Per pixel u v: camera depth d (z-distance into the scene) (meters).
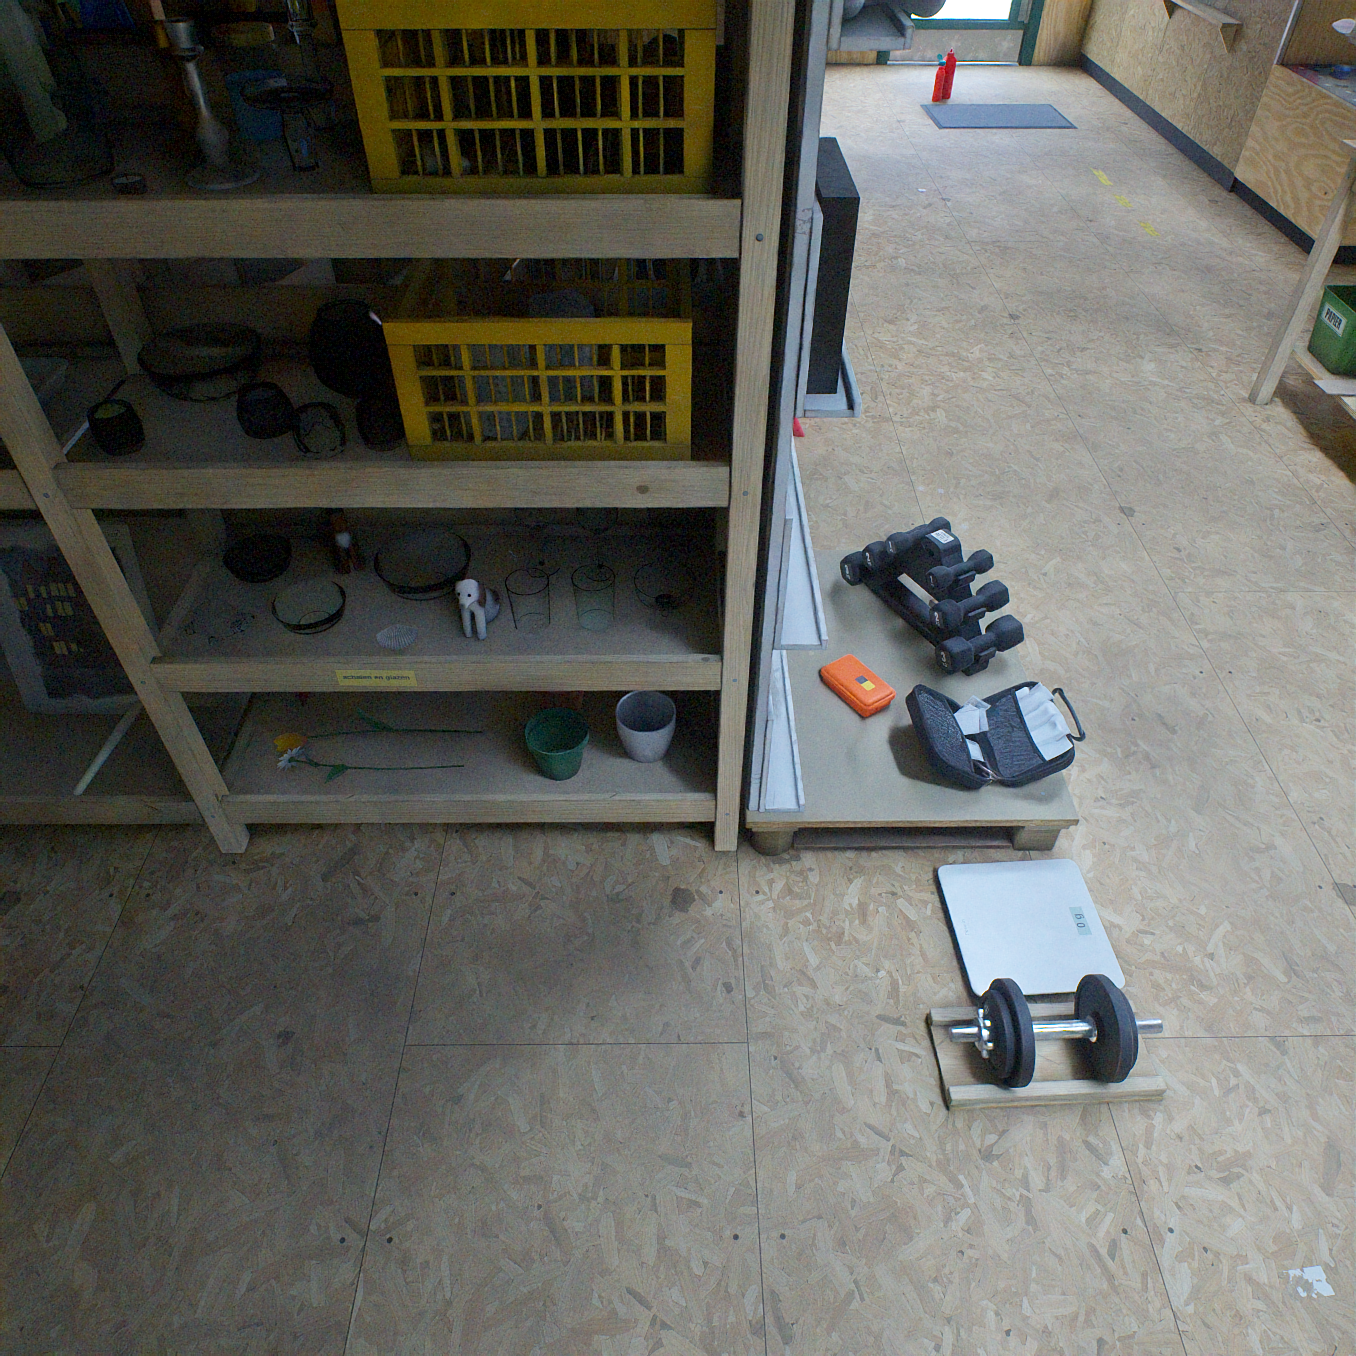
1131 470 3.023
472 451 1.406
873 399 3.328
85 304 1.611
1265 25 4.518
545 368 1.322
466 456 1.411
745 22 1.307
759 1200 1.523
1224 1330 1.400
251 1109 1.617
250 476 1.377
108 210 1.129
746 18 1.304
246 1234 1.483
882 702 2.083
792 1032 1.720
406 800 1.877
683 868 1.964
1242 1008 1.755
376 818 1.911
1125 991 1.778
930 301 3.897
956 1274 1.451
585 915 1.886
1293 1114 1.620
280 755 1.986
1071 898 1.891
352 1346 1.381
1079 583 2.623
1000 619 2.157
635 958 1.821
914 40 6.555
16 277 1.925
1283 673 2.379
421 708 2.083
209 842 2.002
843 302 1.256
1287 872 1.965
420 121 1.110
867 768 1.991
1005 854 1.993
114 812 1.889
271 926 1.864
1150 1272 1.453
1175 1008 1.755
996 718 2.029
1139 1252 1.472
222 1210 1.506
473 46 1.367
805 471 3.005
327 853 1.985
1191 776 2.143
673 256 1.175
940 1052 1.683
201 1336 1.387
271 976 1.789
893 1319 1.409
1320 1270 1.454
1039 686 2.015
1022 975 1.774
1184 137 5.268
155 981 1.780
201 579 1.838
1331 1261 1.463
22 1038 1.700
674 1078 1.660
